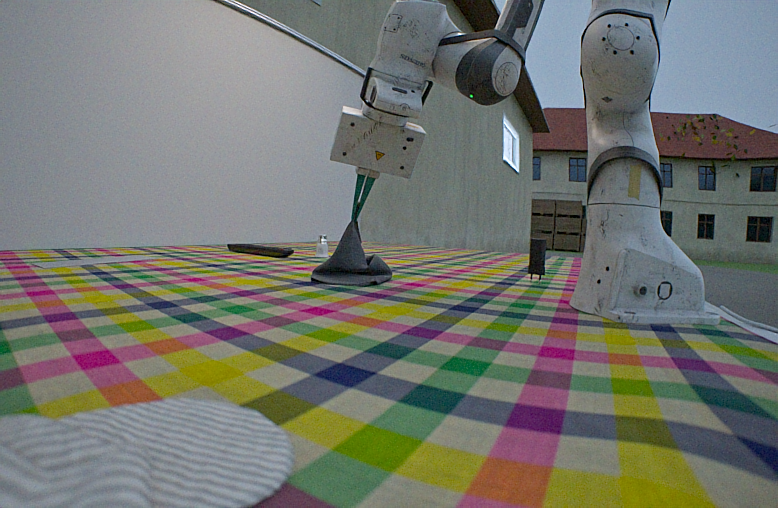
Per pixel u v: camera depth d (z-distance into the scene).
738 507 0.097
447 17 0.494
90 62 0.728
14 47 0.599
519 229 7.903
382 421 0.178
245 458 0.125
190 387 0.190
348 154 0.570
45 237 0.685
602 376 0.223
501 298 0.524
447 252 1.394
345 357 0.271
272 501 0.106
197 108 1.078
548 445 0.146
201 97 1.085
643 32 0.314
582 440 0.145
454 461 0.141
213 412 0.159
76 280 0.413
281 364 0.246
